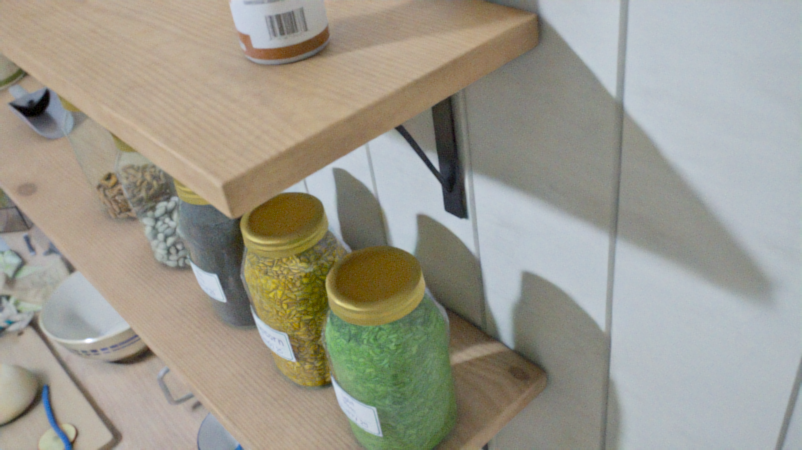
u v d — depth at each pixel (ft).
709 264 1.539
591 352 2.007
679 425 1.882
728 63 1.278
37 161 3.659
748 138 1.323
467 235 2.175
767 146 1.303
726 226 1.457
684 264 1.591
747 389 1.639
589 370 2.057
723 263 1.509
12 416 4.420
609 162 1.604
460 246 2.235
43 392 4.587
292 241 1.966
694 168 1.444
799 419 1.568
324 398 2.238
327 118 1.288
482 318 2.361
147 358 4.841
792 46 1.181
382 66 1.424
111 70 1.580
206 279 2.401
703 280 1.573
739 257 1.471
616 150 1.579
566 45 1.529
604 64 1.480
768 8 1.179
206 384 2.345
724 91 1.311
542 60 1.600
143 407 4.511
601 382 2.043
